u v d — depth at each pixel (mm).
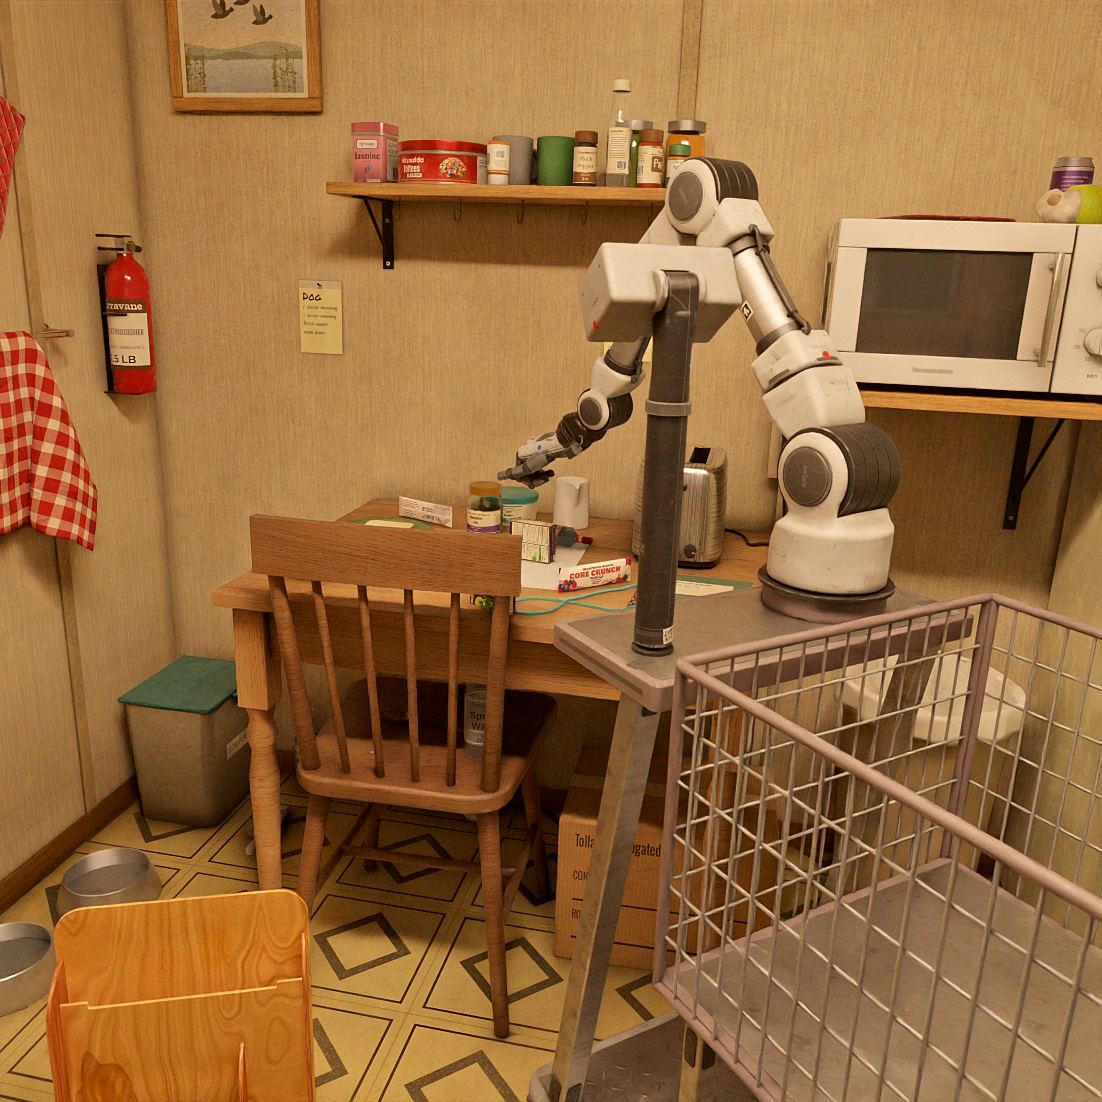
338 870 2134
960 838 719
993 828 2174
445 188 1855
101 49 2034
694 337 1092
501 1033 1683
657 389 1032
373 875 2121
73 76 1962
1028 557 2004
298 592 1616
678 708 1007
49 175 1922
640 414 2092
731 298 1030
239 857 2168
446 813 2367
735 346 2014
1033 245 1500
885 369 1592
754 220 1308
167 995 1369
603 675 1115
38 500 1839
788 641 1073
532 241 2043
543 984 1818
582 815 1824
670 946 1838
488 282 2085
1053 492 1961
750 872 1767
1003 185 1835
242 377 2262
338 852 1876
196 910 1341
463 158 1861
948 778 1807
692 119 1911
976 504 1998
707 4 1858
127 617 2294
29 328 1906
